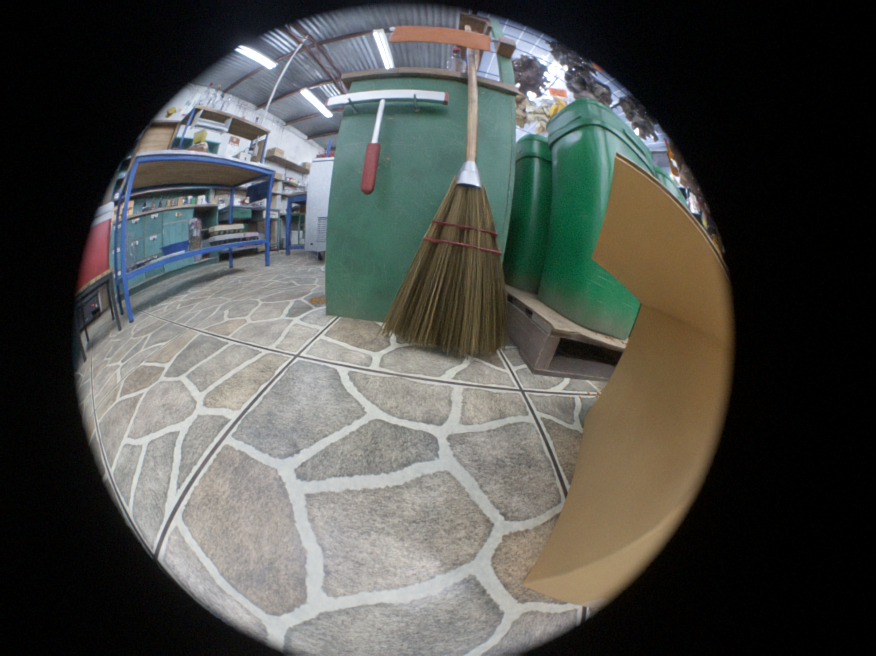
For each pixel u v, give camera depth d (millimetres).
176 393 196
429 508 159
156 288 856
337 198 424
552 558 70
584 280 347
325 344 423
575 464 188
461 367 403
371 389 317
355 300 541
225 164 613
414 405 296
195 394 214
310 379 315
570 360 451
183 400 192
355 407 277
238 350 349
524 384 365
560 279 438
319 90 1480
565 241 398
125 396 107
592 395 333
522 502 156
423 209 422
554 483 170
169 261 513
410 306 419
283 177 3270
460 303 381
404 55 793
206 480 115
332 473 182
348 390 307
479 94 238
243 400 241
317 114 2282
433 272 372
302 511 135
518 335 489
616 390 179
